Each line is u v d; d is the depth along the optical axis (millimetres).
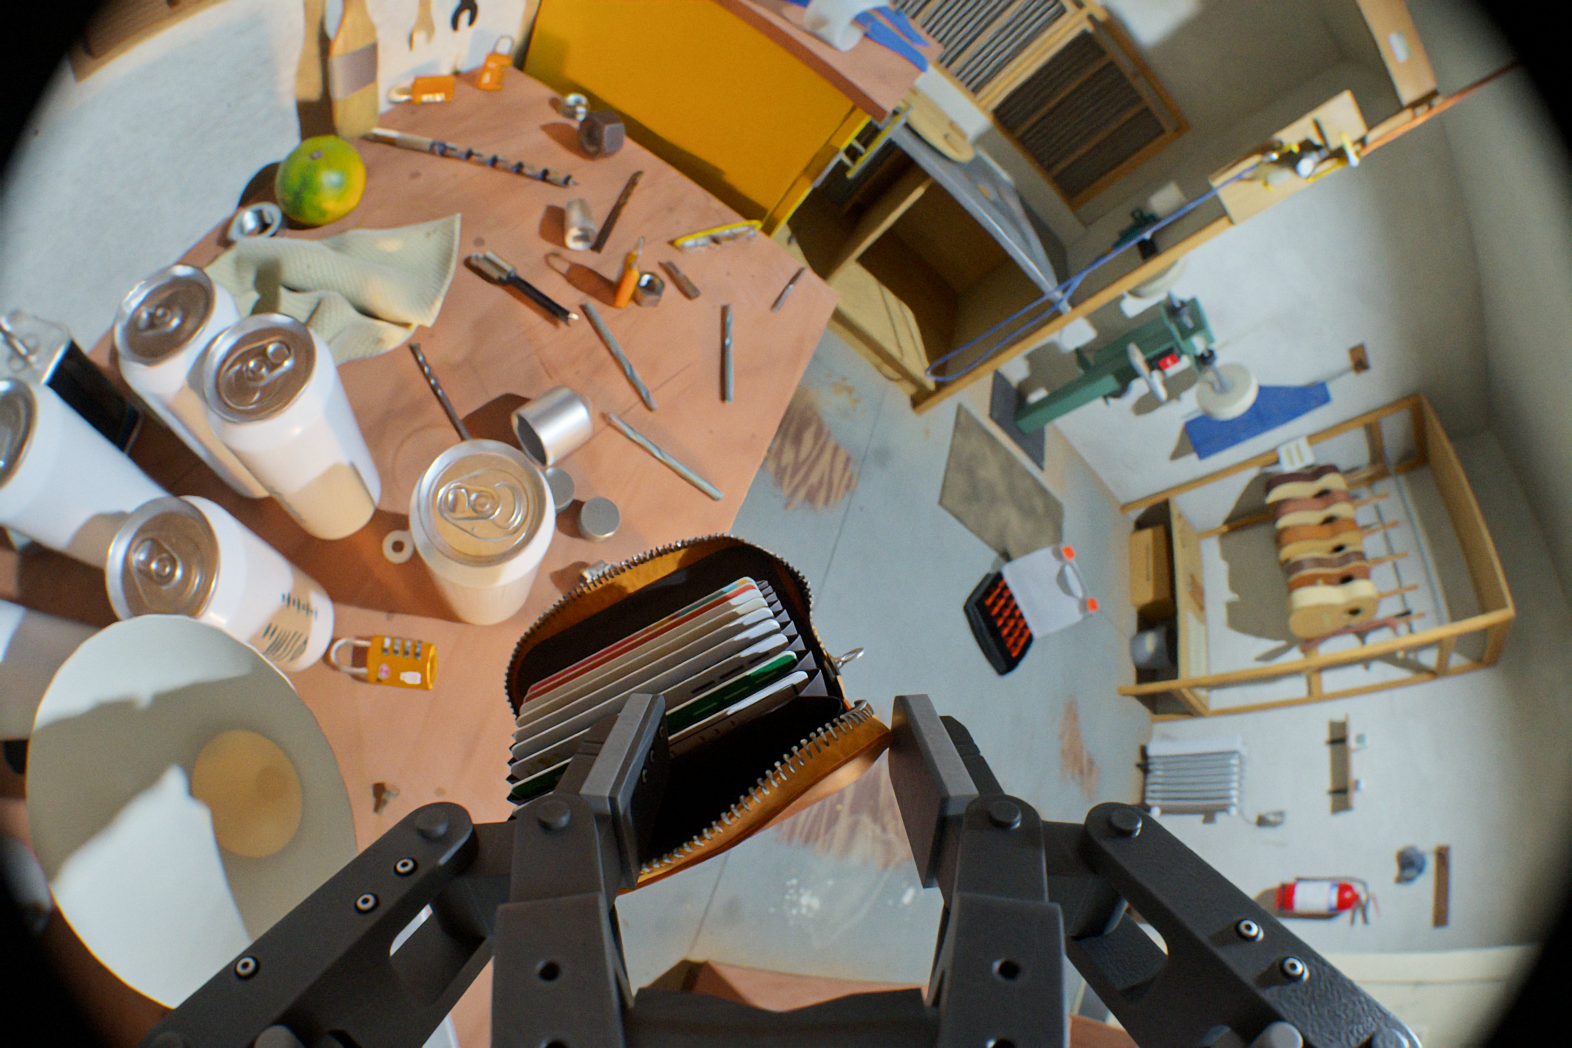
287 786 142
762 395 505
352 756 243
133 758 81
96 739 68
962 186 1316
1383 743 1455
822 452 1758
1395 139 890
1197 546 2912
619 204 476
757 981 1033
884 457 1922
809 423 1765
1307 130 714
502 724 304
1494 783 870
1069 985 1721
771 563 180
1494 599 1024
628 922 1010
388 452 306
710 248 525
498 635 320
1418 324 1326
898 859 1458
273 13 164
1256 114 1037
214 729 114
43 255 99
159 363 118
